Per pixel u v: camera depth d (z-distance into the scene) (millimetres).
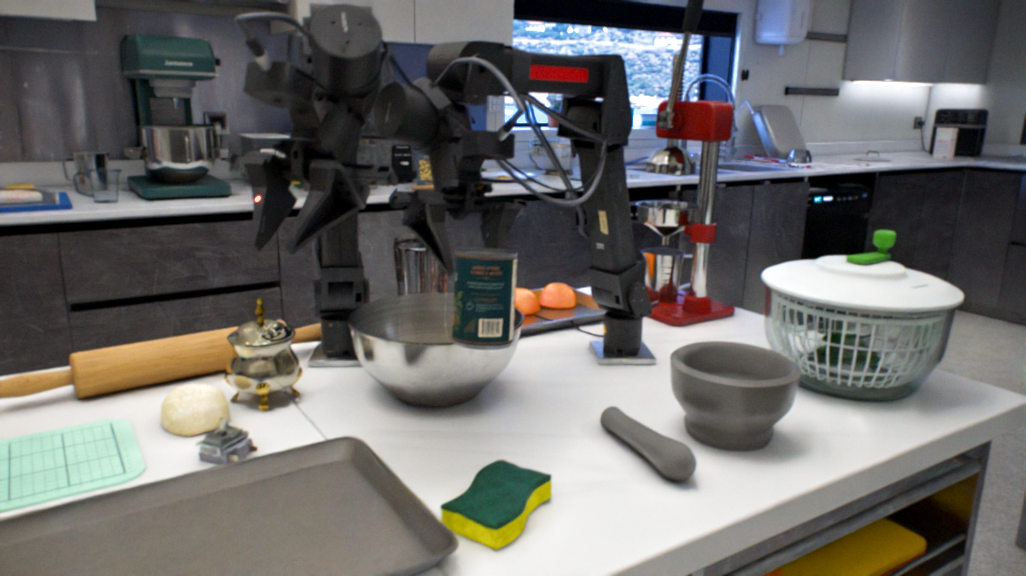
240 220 2290
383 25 2704
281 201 688
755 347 947
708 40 4370
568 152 3176
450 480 792
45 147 2511
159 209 2123
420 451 855
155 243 2141
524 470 763
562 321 1300
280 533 691
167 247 2161
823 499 809
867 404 1018
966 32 4759
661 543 689
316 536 687
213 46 2720
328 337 1119
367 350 931
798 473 825
